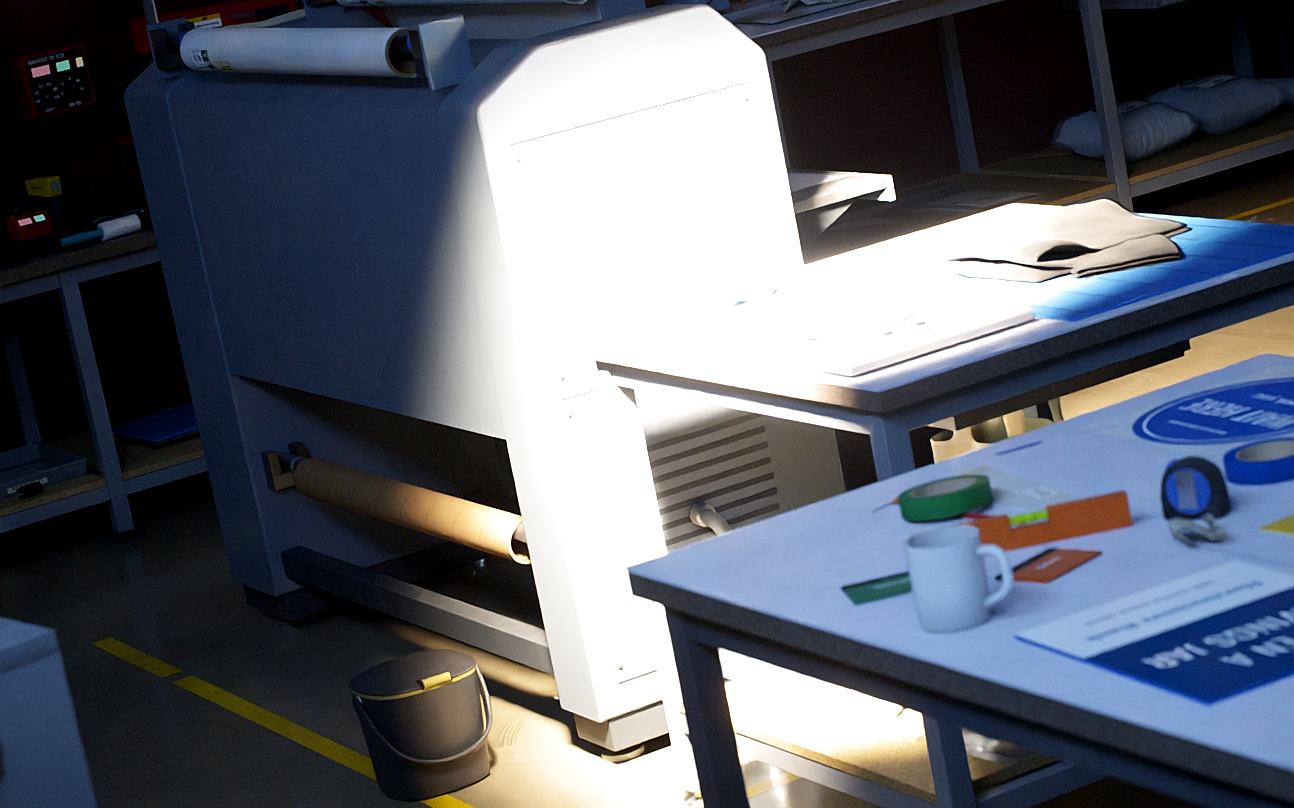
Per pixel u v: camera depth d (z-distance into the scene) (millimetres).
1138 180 10125
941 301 5374
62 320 9444
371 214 6506
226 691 7259
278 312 7087
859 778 5382
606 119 6075
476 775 6305
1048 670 3378
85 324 8735
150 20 7486
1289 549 3623
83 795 3560
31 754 3520
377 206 6470
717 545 4099
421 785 6259
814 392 5120
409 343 6513
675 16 6124
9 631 3561
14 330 9314
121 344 9534
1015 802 5196
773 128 6245
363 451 7626
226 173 7135
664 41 6118
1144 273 5367
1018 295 5389
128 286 9528
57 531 9142
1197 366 8459
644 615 6211
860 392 4998
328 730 6832
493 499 7643
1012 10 10876
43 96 9120
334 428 7587
